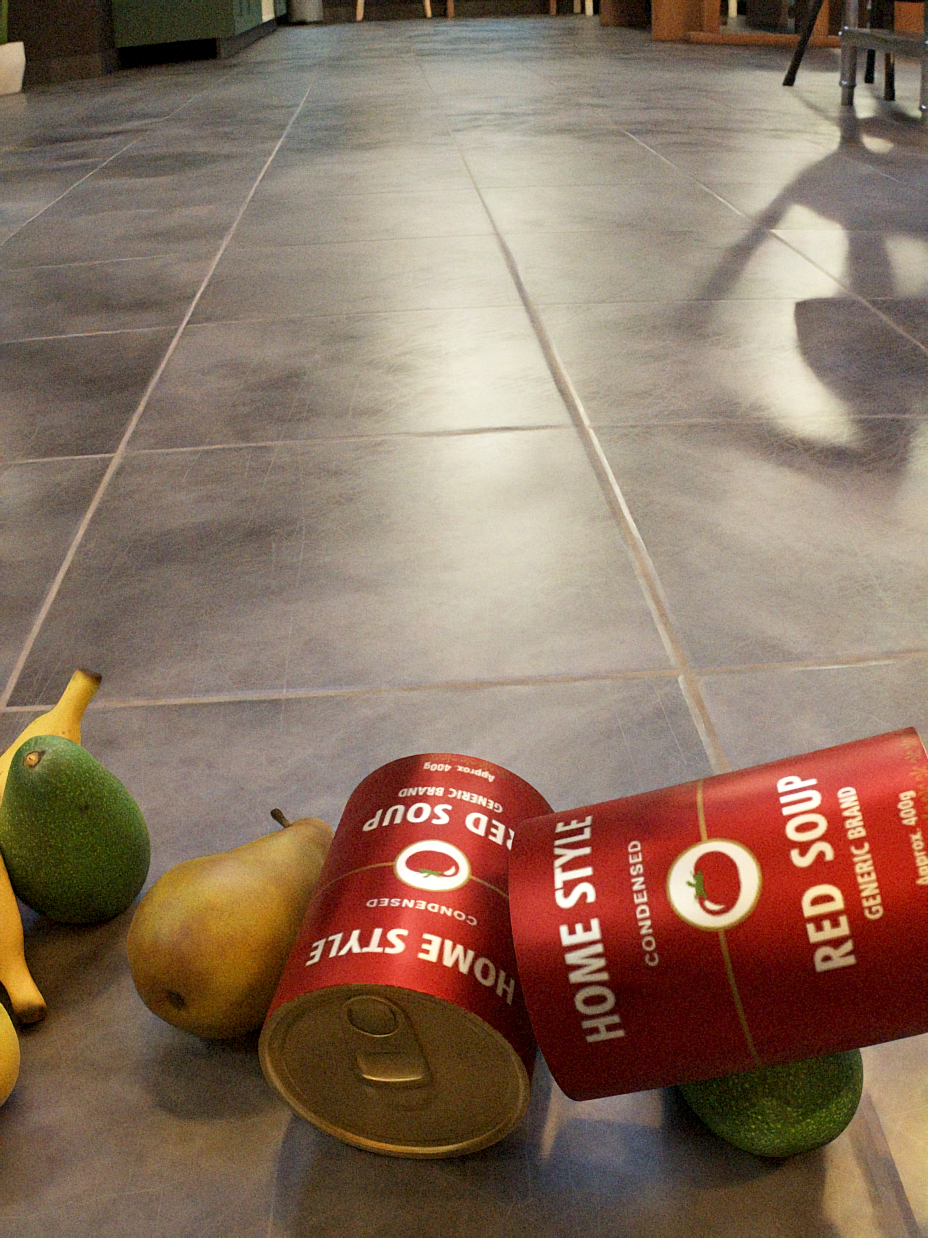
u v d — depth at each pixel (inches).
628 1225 13.51
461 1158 14.52
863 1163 13.99
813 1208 13.49
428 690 24.01
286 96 130.08
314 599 27.41
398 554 29.19
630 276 51.74
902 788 11.41
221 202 71.75
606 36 218.64
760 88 127.27
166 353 44.43
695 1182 13.99
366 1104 14.25
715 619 25.97
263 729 23.03
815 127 97.40
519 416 37.00
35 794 16.55
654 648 25.04
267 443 35.86
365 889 14.51
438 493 32.20
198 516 31.56
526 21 283.76
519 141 89.54
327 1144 14.77
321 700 23.83
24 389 41.76
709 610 26.32
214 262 57.26
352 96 125.80
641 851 12.08
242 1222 13.72
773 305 47.42
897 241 58.08
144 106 132.10
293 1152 14.66
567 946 11.83
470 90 126.55
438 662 24.90
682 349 42.46
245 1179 14.29
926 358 41.38
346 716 23.32
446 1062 13.62
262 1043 13.86
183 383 41.20
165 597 27.76
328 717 23.31
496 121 101.06
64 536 30.87
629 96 118.21
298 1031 13.78
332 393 39.51
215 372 42.07
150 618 26.93
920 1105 14.69
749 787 12.27
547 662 24.74
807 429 35.48
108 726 23.26
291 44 229.87
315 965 13.63
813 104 113.70
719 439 34.92
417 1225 13.66
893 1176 13.76
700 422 36.15
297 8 317.80
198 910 15.28
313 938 14.21
